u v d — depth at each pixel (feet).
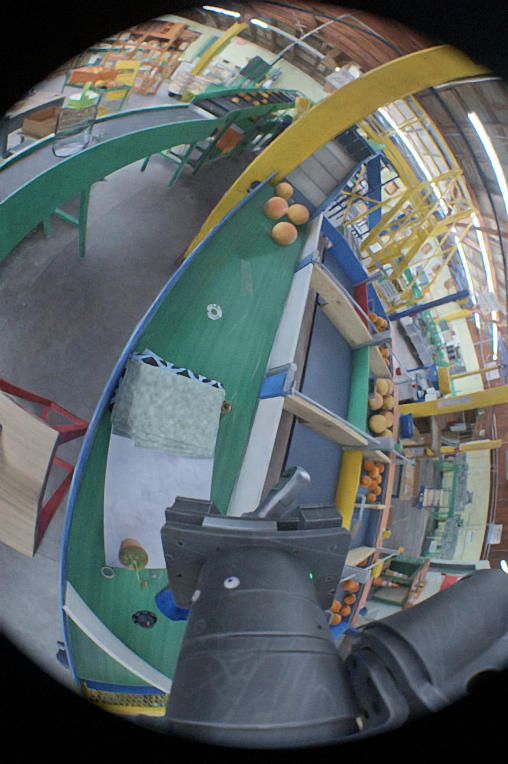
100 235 3.697
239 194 3.262
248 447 1.761
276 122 6.679
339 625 2.236
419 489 14.397
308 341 3.067
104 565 0.807
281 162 2.574
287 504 0.631
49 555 1.734
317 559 0.297
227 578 0.214
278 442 2.091
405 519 12.642
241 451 1.752
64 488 1.624
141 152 2.319
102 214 3.698
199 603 0.175
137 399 1.181
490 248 12.173
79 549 0.741
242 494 1.528
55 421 2.744
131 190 4.272
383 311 5.143
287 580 0.218
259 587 0.195
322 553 0.299
